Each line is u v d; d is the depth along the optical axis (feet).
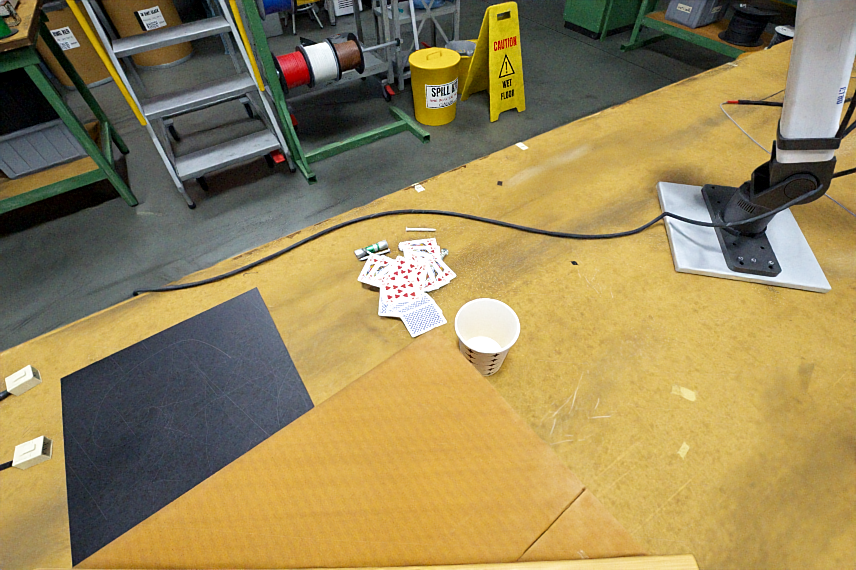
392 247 2.060
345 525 0.936
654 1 11.201
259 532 0.931
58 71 9.840
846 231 2.045
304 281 1.929
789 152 1.588
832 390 1.494
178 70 10.702
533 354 1.640
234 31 6.376
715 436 1.403
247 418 1.493
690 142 2.613
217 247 6.190
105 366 1.650
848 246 1.976
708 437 1.402
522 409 1.493
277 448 1.056
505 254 2.005
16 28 4.957
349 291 1.881
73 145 6.353
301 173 7.358
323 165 7.527
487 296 1.839
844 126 1.416
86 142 5.906
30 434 1.474
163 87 10.038
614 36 11.333
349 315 1.793
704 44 9.095
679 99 2.996
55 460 1.411
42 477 1.373
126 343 1.729
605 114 2.871
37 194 6.106
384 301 1.774
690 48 10.694
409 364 1.206
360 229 2.154
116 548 0.913
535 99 8.967
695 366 1.581
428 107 8.025
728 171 2.401
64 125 6.118
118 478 1.362
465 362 1.206
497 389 1.547
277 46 11.542
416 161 7.518
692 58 10.264
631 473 1.337
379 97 9.236
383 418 1.101
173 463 1.393
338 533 0.925
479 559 0.888
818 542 1.183
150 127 6.113
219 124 8.680
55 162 6.356
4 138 5.781
